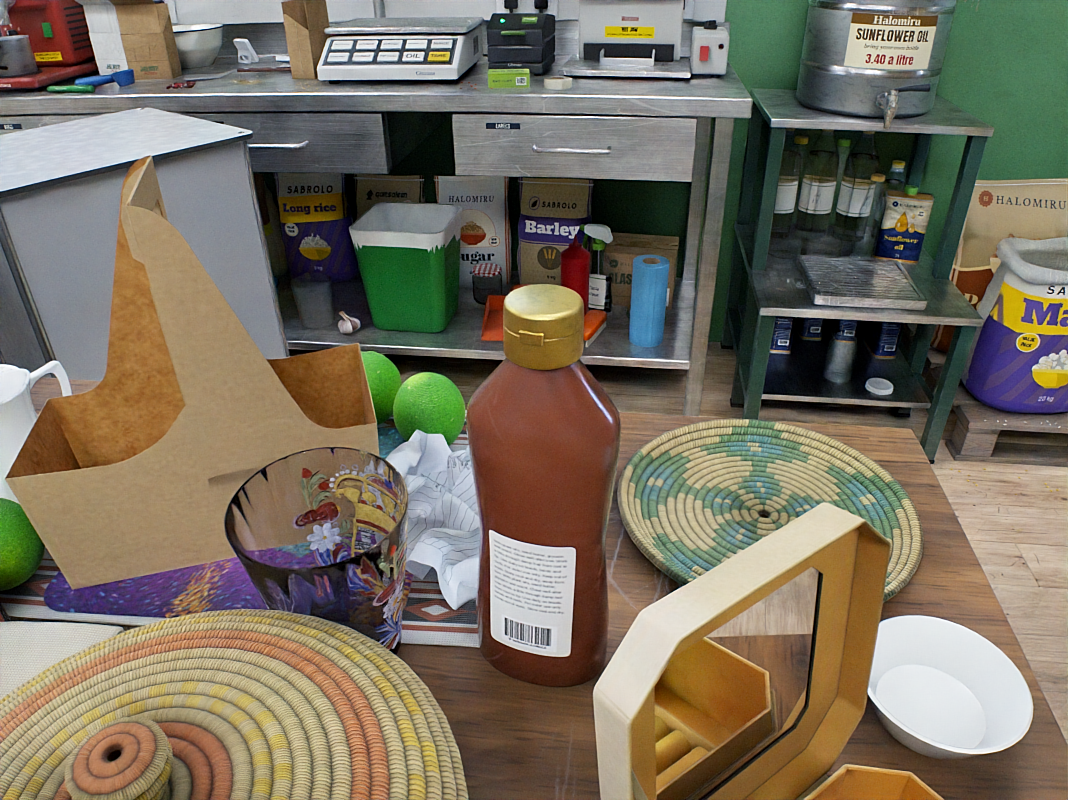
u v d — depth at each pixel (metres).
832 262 1.922
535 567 0.365
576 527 0.349
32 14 1.796
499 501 0.350
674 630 0.221
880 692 0.399
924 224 1.917
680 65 1.771
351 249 2.309
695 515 0.523
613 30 1.812
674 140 1.590
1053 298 1.726
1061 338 1.762
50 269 1.154
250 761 0.267
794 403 2.181
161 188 1.246
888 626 0.410
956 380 1.796
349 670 0.313
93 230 1.185
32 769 0.262
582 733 0.387
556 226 2.149
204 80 1.807
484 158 1.659
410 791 0.271
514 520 0.352
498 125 1.617
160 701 0.287
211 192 1.317
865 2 1.624
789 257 2.015
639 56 1.822
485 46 2.082
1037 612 1.499
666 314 2.134
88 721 0.280
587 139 1.611
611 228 2.341
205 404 0.427
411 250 1.901
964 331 1.727
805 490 0.544
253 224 1.402
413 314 2.014
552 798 0.357
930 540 0.505
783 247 2.078
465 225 2.192
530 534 0.354
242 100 1.646
